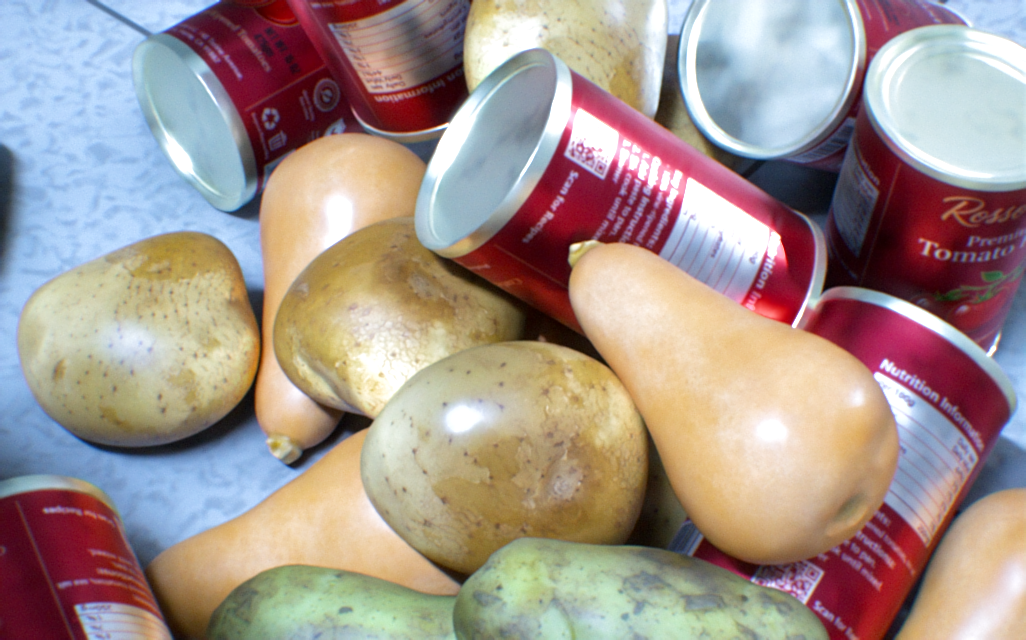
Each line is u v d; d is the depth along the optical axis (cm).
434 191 79.5
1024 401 86.4
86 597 72.2
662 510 77.1
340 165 85.0
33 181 94.4
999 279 82.4
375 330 77.6
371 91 85.6
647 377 70.7
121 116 96.9
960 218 79.2
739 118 85.2
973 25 91.6
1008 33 100.0
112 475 84.4
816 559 72.5
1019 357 87.8
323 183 84.7
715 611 67.1
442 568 75.6
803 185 93.9
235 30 89.6
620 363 71.9
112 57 99.4
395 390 78.0
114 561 74.3
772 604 67.6
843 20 82.9
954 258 80.8
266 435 84.2
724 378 68.6
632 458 71.6
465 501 70.5
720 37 85.8
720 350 69.4
